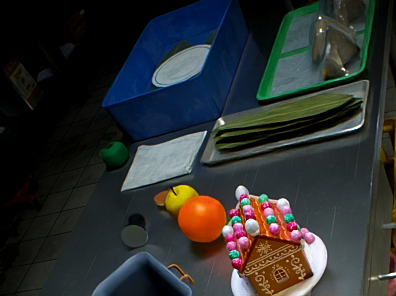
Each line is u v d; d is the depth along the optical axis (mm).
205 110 1569
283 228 919
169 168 1514
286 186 1281
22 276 3072
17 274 3104
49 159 3876
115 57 4625
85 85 4486
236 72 1731
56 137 4064
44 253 3135
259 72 1675
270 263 923
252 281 940
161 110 1585
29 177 3585
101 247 1408
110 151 1594
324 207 1187
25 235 3341
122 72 1715
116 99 1668
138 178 1543
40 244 3212
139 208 1455
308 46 1656
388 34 1568
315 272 968
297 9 1799
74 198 3399
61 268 1417
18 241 3328
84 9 5008
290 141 1386
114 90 1667
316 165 1288
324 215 1172
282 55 1681
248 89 1635
